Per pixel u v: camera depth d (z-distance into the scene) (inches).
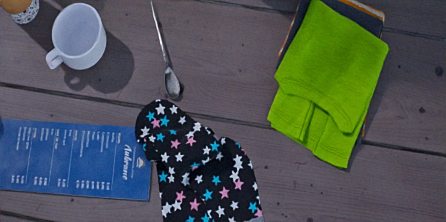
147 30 36.82
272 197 33.31
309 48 35.03
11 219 32.78
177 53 36.29
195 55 36.25
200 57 36.20
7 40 36.59
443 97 35.40
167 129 34.44
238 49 36.39
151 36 36.68
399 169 33.87
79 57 33.71
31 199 33.18
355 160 34.05
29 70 35.89
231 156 34.01
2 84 35.88
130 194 33.17
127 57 36.19
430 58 36.28
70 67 35.96
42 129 34.44
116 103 35.61
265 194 33.37
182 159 32.49
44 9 37.33
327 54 35.24
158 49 36.38
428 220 32.86
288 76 34.60
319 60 35.11
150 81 35.66
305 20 35.11
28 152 33.96
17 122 34.58
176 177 32.74
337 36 35.34
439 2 37.65
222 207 33.01
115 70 35.90
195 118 34.88
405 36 36.78
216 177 33.59
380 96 35.40
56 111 34.99
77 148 34.06
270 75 35.82
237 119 34.90
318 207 33.13
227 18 37.11
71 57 33.67
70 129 34.45
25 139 34.23
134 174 33.56
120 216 32.91
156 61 36.10
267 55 36.27
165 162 32.57
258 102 35.23
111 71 35.87
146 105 35.08
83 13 35.73
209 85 35.58
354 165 33.95
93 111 35.00
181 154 32.57
